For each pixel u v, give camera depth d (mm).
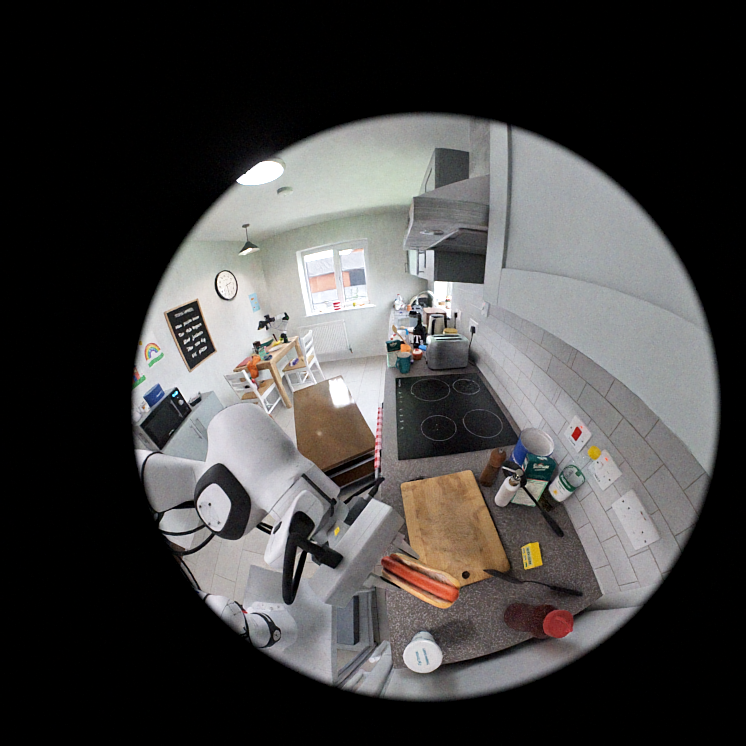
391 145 536
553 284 169
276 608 333
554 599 299
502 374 943
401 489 585
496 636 252
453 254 744
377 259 2459
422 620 300
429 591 179
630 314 91
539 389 662
